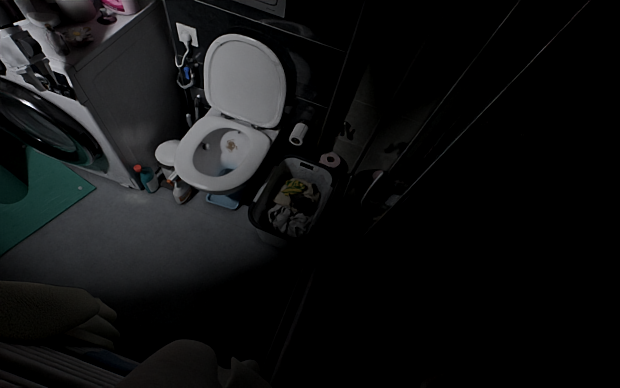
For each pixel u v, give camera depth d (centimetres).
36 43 84.8
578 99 116.7
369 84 140.2
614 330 107.3
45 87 90.6
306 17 111.9
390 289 167.9
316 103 144.7
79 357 74.9
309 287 159.2
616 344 105.0
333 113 161.7
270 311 156.2
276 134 158.5
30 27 109.5
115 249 159.6
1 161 171.9
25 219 158.9
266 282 162.8
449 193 185.8
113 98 127.8
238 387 29.5
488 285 177.6
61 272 150.7
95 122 123.6
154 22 131.6
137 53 130.2
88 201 169.6
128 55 125.9
